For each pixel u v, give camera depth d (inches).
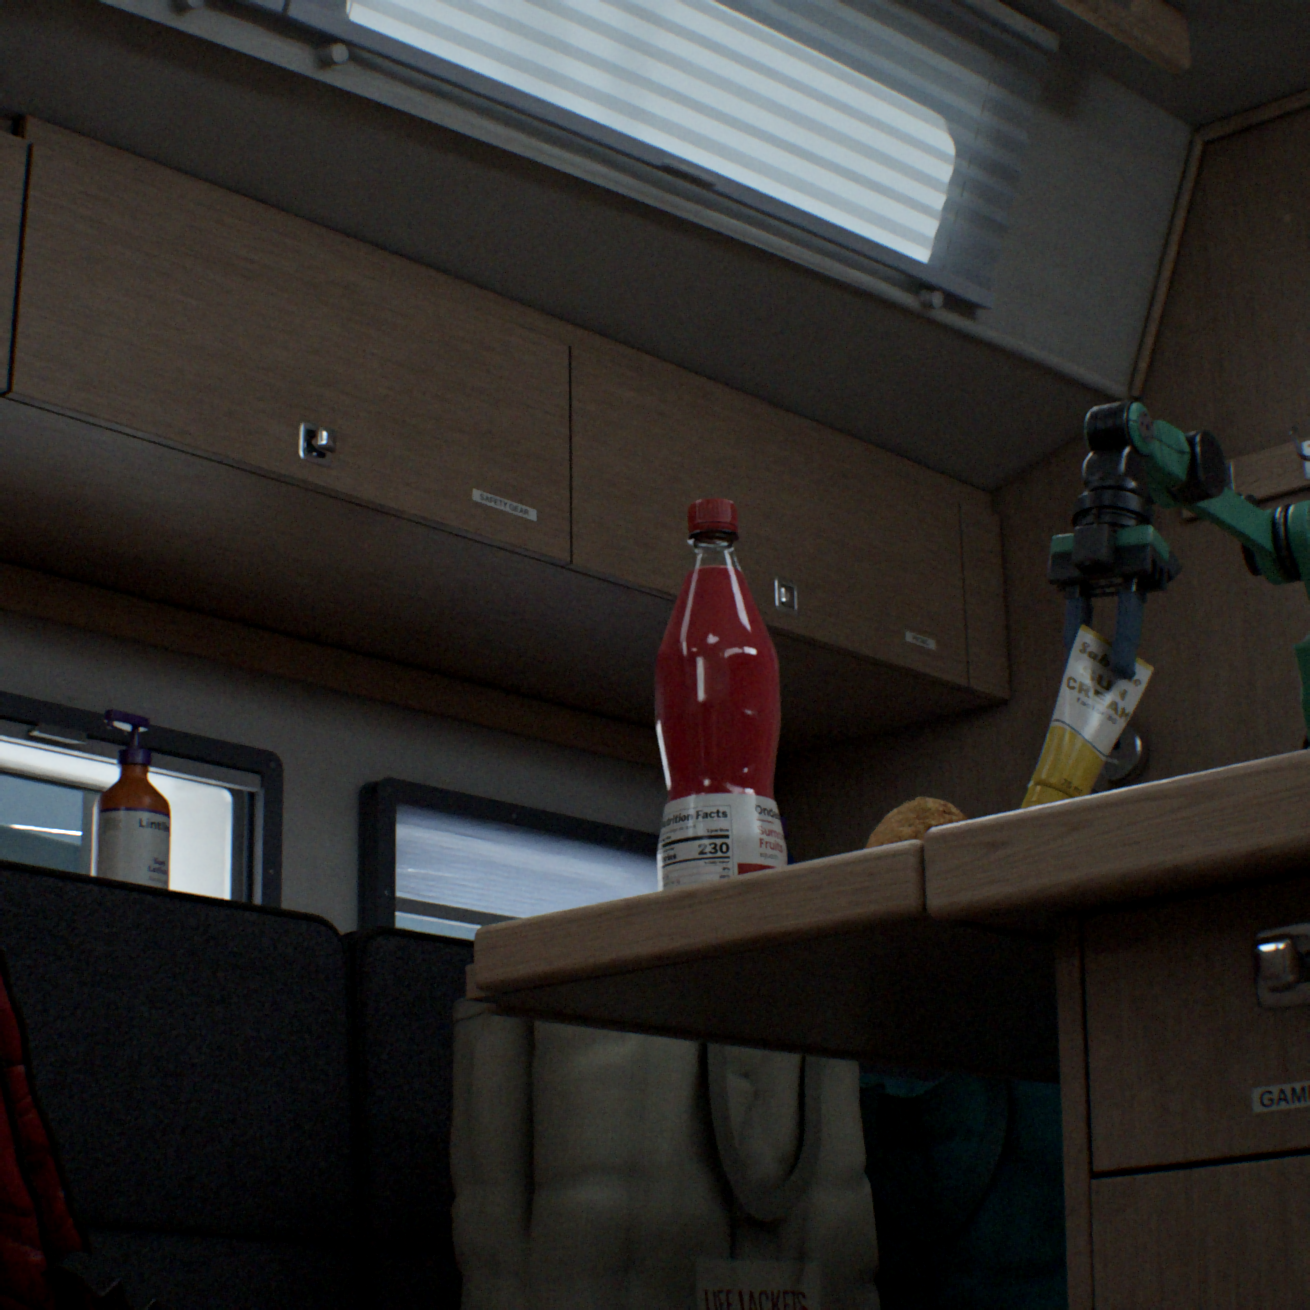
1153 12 111.79
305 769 114.59
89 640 107.18
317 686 116.12
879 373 118.60
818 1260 84.92
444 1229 90.07
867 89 108.83
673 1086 80.52
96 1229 79.29
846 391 119.33
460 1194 81.02
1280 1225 46.73
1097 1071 50.36
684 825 60.62
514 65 96.52
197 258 93.89
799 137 106.92
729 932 54.75
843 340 115.51
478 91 95.25
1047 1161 90.64
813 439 120.35
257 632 113.16
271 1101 85.78
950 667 123.96
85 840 120.06
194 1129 82.94
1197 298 123.92
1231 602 119.37
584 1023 64.21
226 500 97.58
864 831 132.32
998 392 122.41
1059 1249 89.98
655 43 101.07
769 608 114.54
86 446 91.70
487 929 60.01
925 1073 112.84
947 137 112.47
